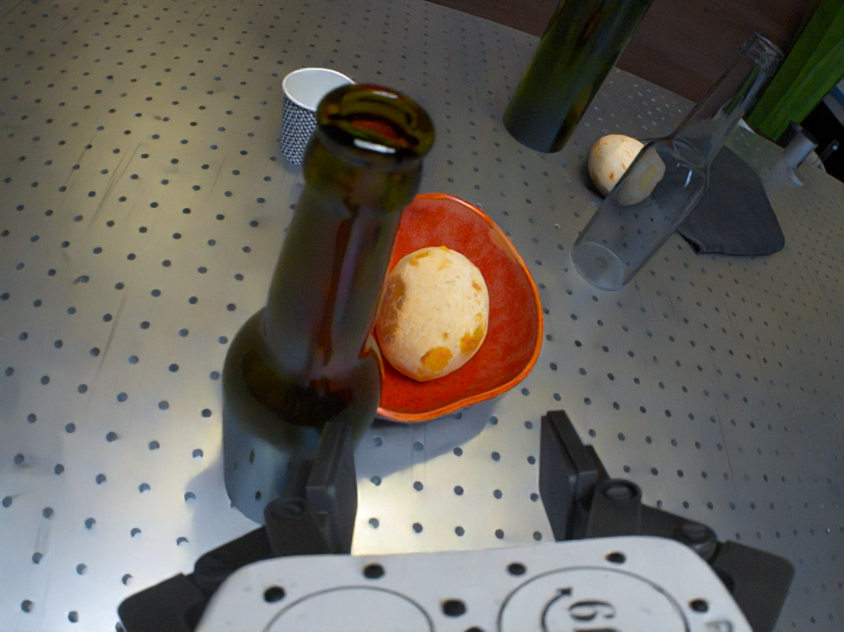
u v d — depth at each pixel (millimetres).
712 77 1261
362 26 604
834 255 701
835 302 621
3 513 230
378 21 623
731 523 372
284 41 539
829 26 929
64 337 296
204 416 311
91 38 457
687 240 560
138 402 292
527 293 349
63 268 319
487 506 325
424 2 698
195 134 422
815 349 540
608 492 133
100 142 387
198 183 394
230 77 478
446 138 519
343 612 87
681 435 405
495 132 553
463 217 374
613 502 128
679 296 500
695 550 115
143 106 423
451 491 324
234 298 350
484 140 538
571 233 497
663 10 1128
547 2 1141
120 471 267
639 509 124
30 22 446
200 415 301
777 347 514
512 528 322
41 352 285
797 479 420
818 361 530
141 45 471
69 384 282
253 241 380
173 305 333
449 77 591
